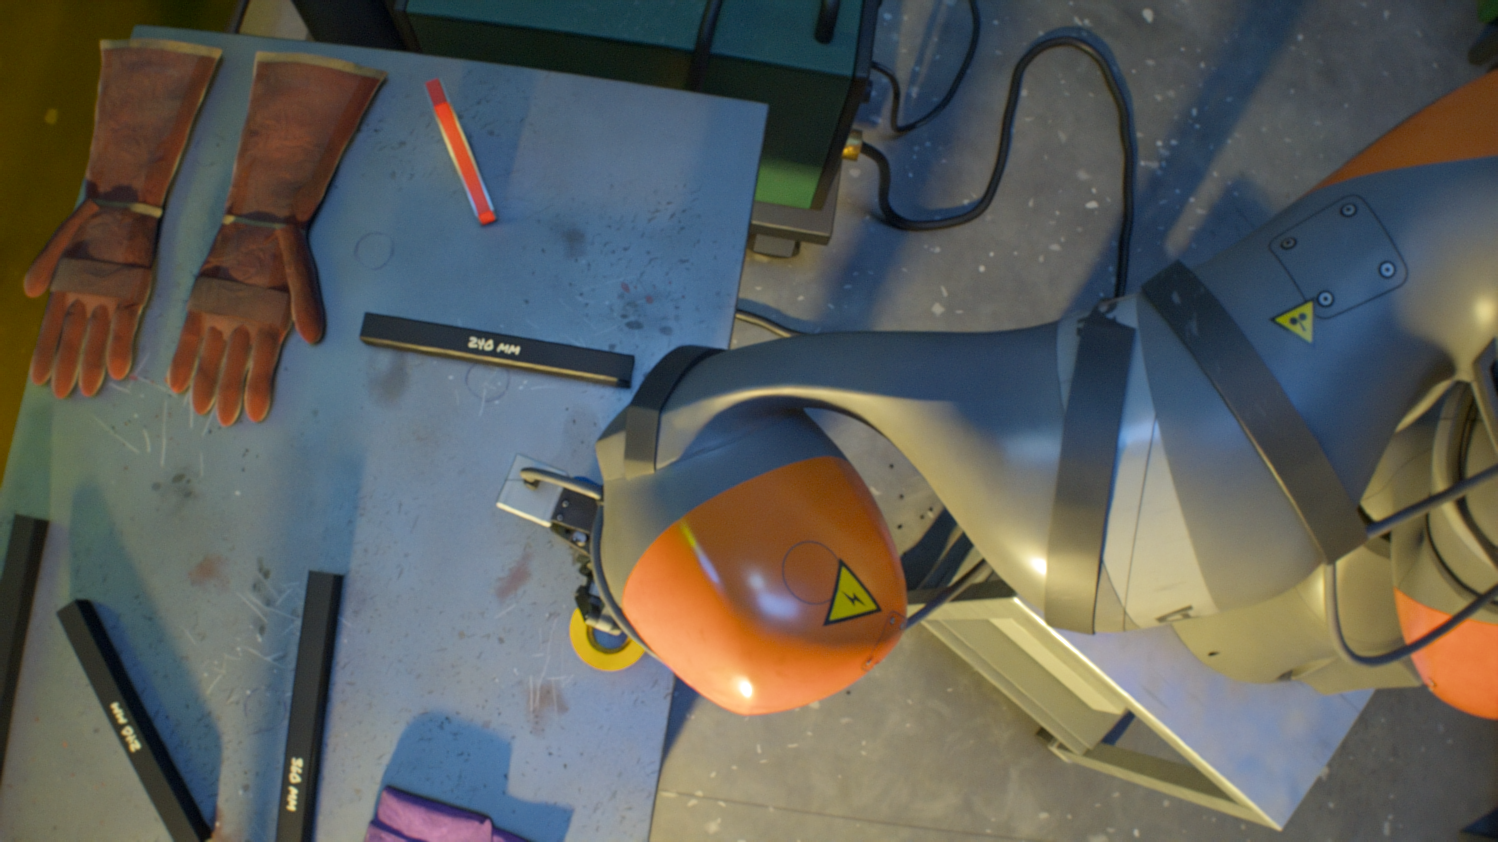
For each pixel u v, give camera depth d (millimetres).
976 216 1824
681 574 468
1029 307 1814
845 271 1814
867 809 1661
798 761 1672
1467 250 339
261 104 964
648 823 886
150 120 963
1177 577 385
